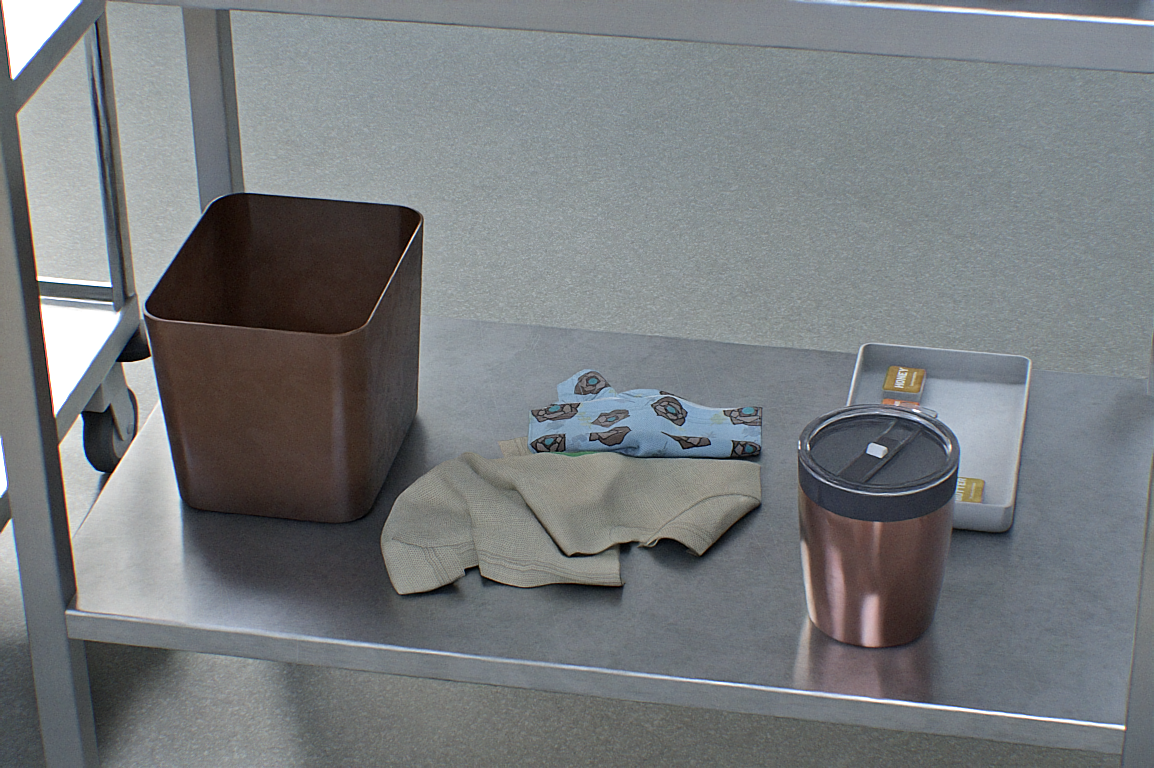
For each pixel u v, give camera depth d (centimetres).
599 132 383.6
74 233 361.4
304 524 252.4
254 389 245.2
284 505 251.8
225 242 264.2
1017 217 361.2
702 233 358.9
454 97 393.5
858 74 397.8
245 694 279.5
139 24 416.0
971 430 263.4
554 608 241.1
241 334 242.2
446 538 246.6
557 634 237.9
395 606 241.7
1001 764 268.5
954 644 235.9
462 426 265.9
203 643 240.6
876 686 231.2
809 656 234.8
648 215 363.2
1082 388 270.0
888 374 269.3
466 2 202.2
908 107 388.7
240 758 271.0
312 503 251.0
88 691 249.5
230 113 274.2
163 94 395.7
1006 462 258.7
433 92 395.0
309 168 375.8
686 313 341.8
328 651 238.4
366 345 242.9
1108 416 265.7
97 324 301.3
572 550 245.2
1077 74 396.8
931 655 234.7
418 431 265.3
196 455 250.6
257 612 241.2
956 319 339.6
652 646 236.3
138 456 262.3
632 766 269.1
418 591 242.9
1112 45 194.2
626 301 344.4
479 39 409.7
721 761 269.5
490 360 276.0
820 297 344.6
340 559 247.7
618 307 343.2
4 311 227.0
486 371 274.3
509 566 244.6
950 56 197.0
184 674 282.4
